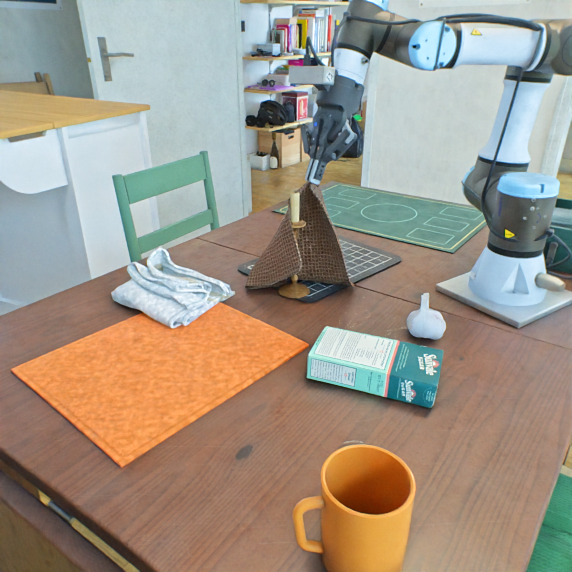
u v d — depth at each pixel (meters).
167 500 0.567
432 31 0.764
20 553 0.637
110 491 0.579
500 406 0.704
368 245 1.198
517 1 2.173
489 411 0.695
